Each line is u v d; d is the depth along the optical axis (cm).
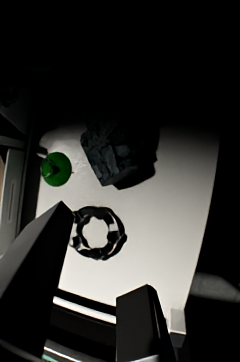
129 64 30.7
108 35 31.5
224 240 103.3
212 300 103.7
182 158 29.2
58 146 33.8
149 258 30.2
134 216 30.8
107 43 31.5
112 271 31.5
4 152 34.7
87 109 32.7
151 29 29.9
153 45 29.8
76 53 32.8
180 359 28.6
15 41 36.8
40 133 34.7
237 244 83.7
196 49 28.3
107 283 31.7
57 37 33.8
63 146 33.6
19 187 33.4
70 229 6.8
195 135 28.8
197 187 28.7
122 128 25.9
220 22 27.6
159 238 29.9
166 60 29.4
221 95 27.9
